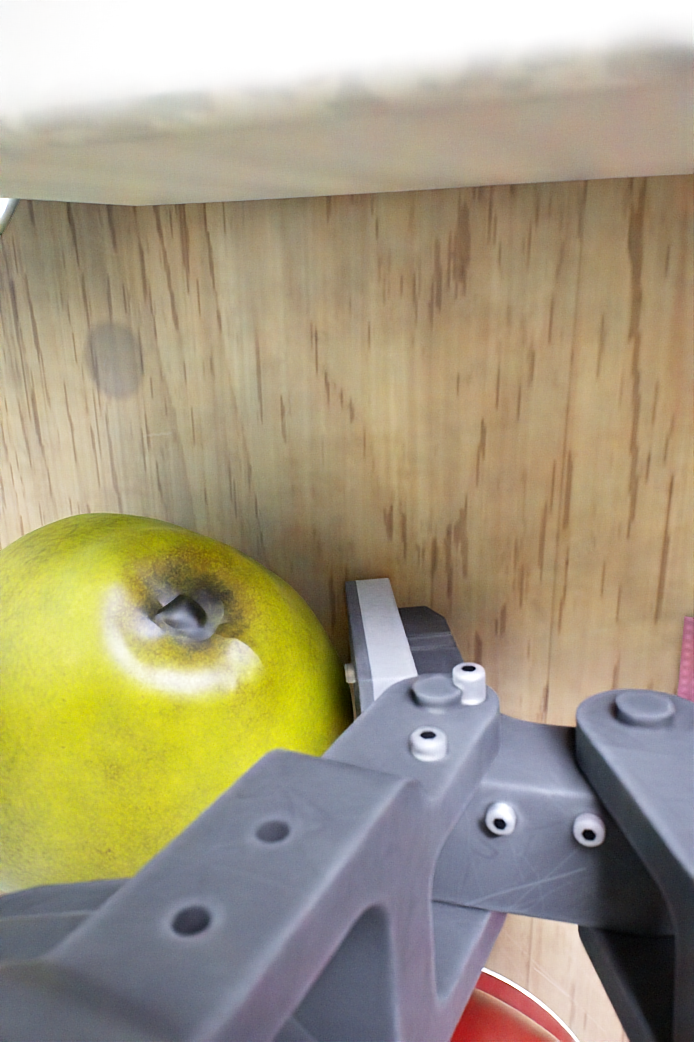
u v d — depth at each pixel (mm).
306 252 128
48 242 150
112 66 50
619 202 107
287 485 142
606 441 116
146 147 59
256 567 112
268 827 58
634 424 114
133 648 99
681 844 60
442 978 74
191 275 138
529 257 114
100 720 99
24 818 104
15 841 106
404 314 124
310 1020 68
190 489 152
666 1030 67
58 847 104
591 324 112
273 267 131
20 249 153
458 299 120
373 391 130
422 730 75
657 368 110
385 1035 64
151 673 98
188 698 98
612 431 115
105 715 99
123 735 99
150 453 154
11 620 104
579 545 122
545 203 111
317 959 51
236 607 106
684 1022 60
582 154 70
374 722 80
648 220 106
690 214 104
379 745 76
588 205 108
